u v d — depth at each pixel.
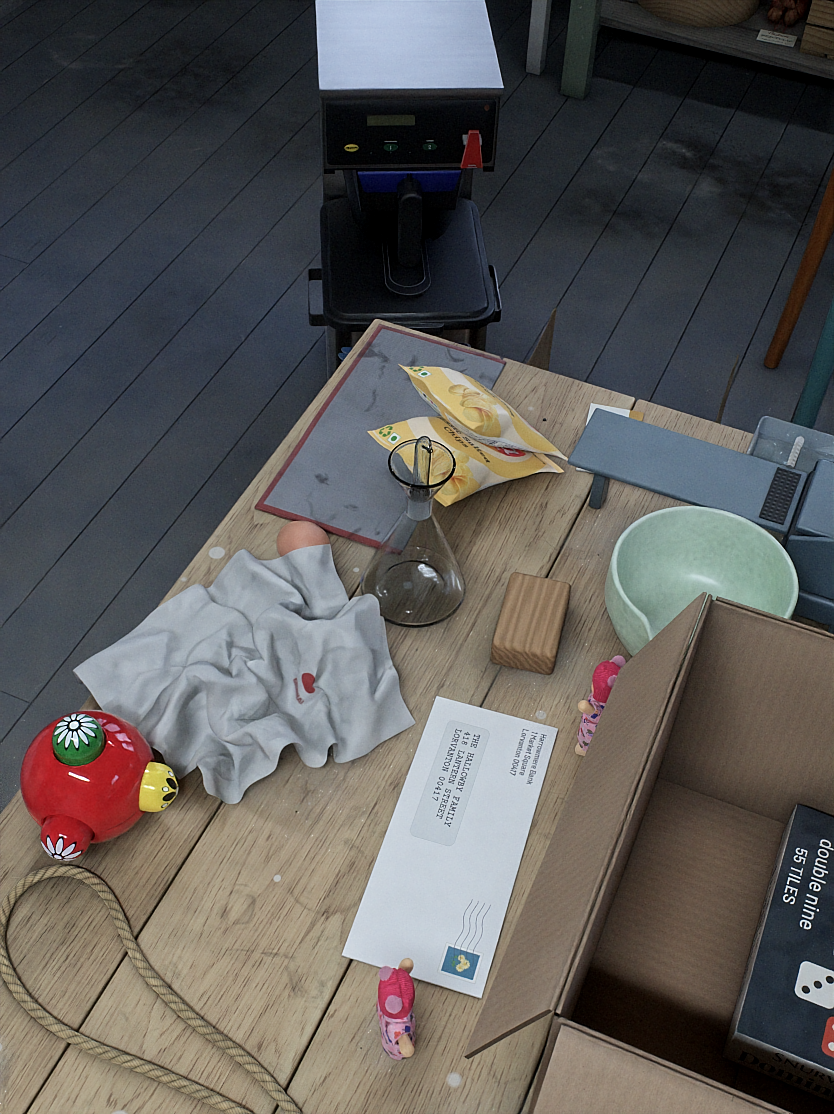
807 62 3.140
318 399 1.355
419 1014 0.933
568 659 1.144
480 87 1.821
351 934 0.968
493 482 1.257
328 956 0.959
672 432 1.222
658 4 3.249
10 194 3.035
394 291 2.007
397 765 1.068
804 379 2.685
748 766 1.006
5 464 2.460
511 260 2.923
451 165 1.911
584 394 1.372
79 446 2.497
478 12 1.964
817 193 3.132
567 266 2.914
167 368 2.652
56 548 2.327
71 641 2.193
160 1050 0.911
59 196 3.035
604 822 0.798
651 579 1.174
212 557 1.209
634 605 1.159
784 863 0.960
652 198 3.099
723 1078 0.905
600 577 1.207
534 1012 0.716
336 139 1.865
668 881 1.002
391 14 1.952
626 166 3.185
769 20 3.275
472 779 1.059
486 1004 0.810
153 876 0.997
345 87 1.811
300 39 3.549
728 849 1.021
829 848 0.969
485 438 1.212
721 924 0.980
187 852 1.012
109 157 3.148
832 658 0.887
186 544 2.342
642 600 1.165
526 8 3.702
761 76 3.489
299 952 0.960
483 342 2.061
